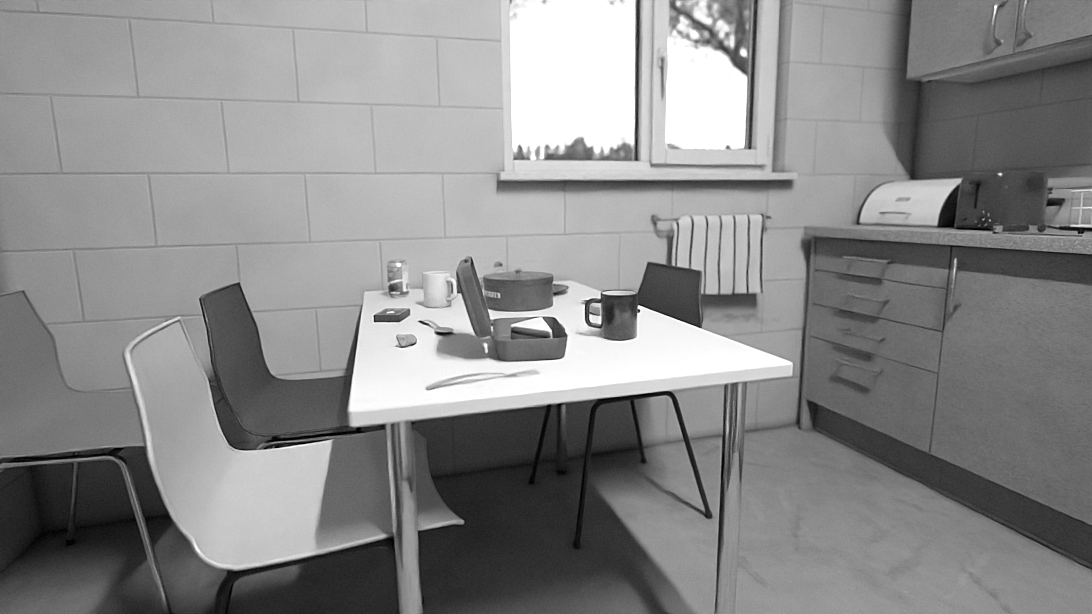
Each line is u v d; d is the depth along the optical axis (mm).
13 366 1498
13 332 1512
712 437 2468
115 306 1759
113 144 1691
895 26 2412
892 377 2056
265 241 1851
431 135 1946
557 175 2043
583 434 2295
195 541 862
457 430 2140
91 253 1718
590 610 1423
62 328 1727
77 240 1703
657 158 2253
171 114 1721
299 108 1818
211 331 1392
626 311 1166
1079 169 1946
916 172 2543
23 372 1525
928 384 1919
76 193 1683
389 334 1267
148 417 882
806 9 2278
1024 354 1621
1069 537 1593
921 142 2510
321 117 1840
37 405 1532
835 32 2333
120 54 1660
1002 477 1701
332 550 900
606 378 924
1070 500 1529
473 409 842
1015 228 1679
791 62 2296
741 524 1795
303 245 1886
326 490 1142
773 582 1517
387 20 1850
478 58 1950
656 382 924
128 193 1721
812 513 1851
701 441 2428
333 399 1681
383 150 1910
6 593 1507
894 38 2420
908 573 1542
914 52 2159
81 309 1734
